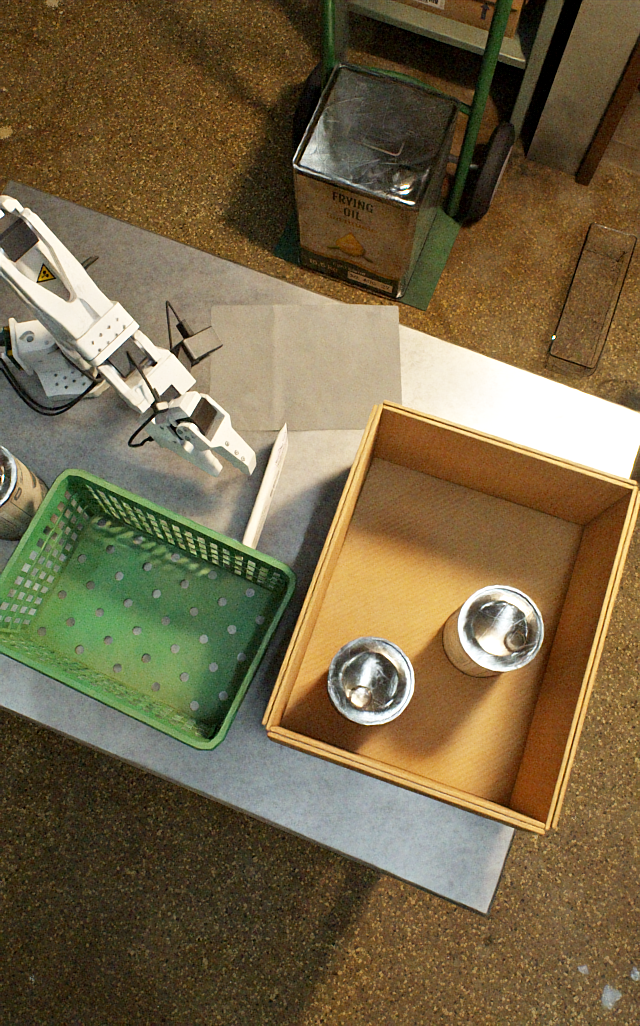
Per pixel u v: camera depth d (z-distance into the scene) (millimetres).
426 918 1523
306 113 1743
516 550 893
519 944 1514
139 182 1897
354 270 1766
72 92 1955
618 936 1519
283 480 916
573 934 1519
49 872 1535
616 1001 1493
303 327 961
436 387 945
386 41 2000
